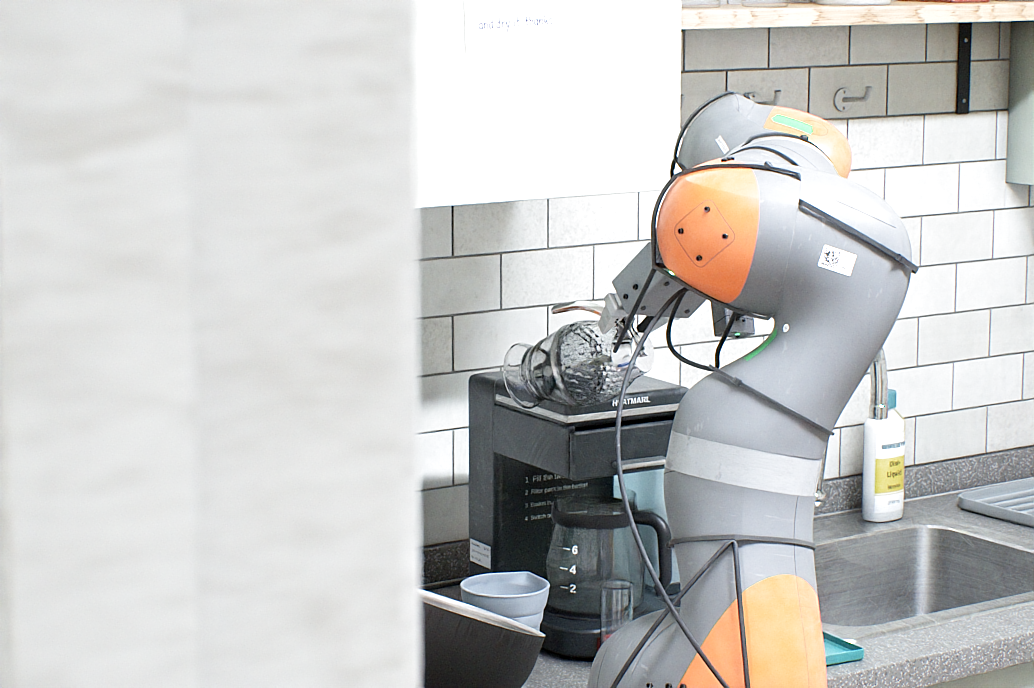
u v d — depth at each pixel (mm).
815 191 2123
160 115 372
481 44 2765
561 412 2834
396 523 420
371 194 408
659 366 3405
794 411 2114
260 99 394
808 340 2123
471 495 3035
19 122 359
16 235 361
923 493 3723
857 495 3645
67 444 370
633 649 2153
